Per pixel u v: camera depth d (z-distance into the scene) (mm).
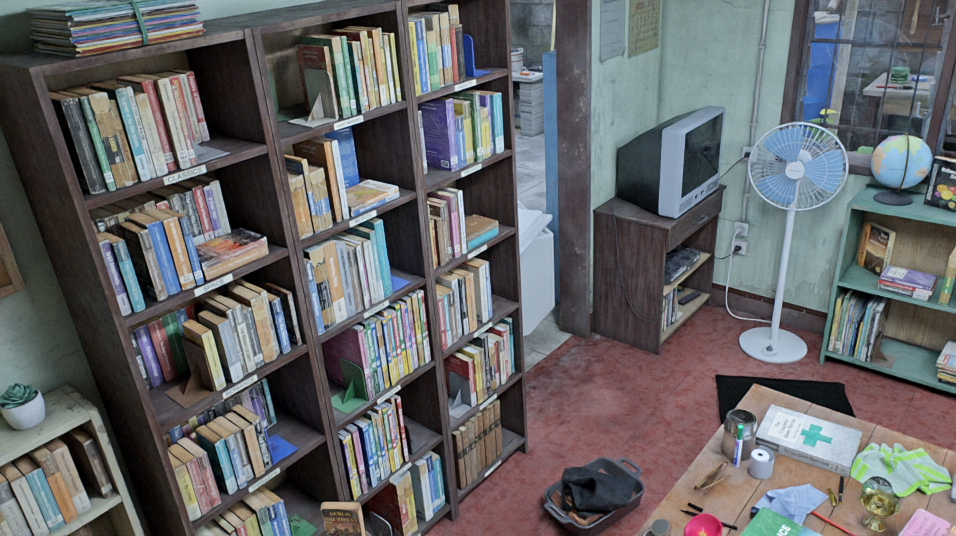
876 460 1890
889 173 3040
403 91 2043
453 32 2152
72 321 1766
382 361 2273
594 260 3744
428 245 2275
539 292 3683
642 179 3519
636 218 3477
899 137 3048
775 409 2077
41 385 1746
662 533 1702
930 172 3041
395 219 2293
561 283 3850
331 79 1853
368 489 2374
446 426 2595
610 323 3837
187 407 1760
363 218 2034
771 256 3807
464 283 2501
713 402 3333
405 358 2357
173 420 1720
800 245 3681
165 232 1610
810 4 3278
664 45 3749
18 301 1660
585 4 3127
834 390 3336
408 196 2154
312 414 2133
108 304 1529
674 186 3350
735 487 1858
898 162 3003
